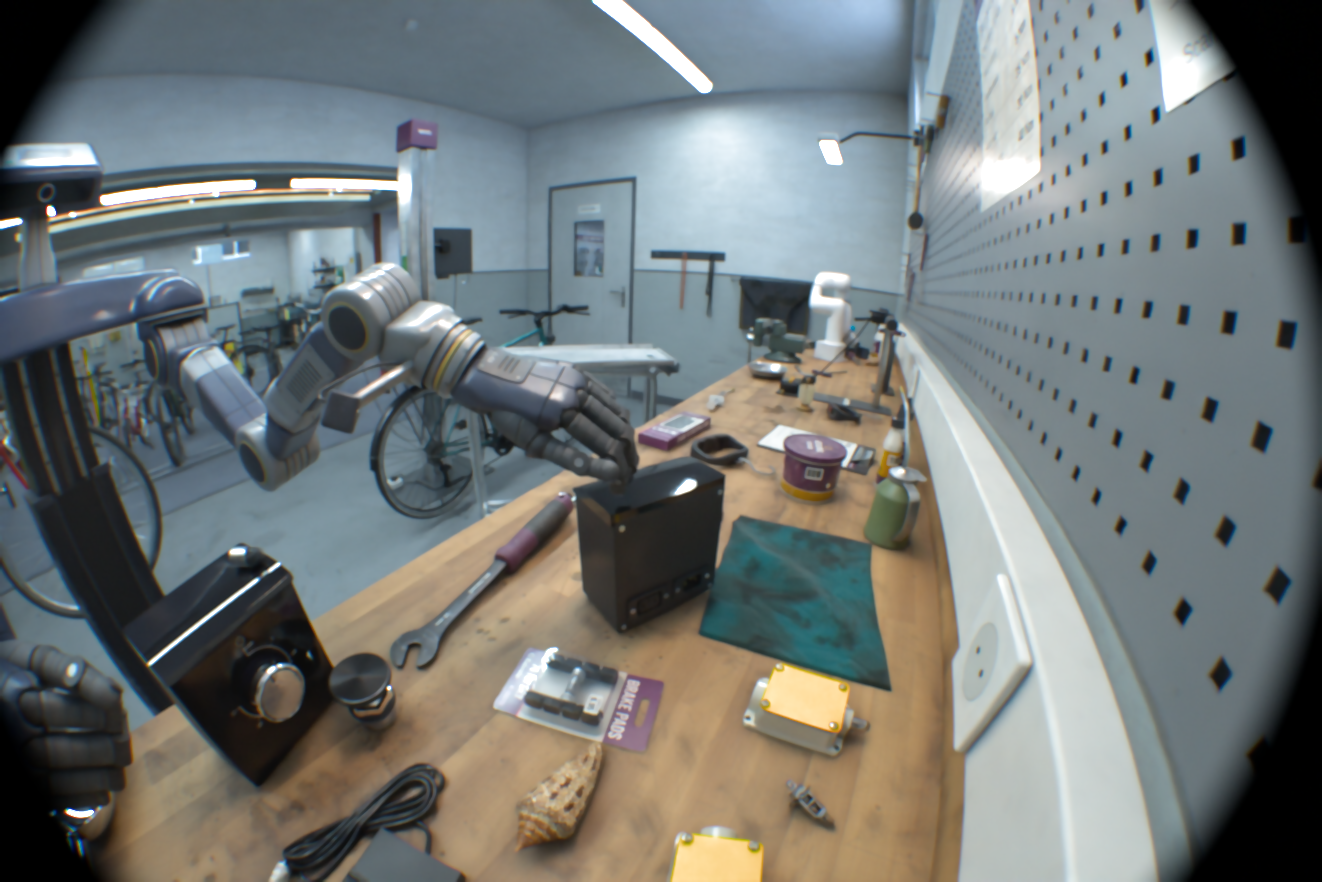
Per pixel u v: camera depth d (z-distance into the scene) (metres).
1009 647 0.173
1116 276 0.165
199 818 0.151
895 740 0.290
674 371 1.652
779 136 2.926
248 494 2.223
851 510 0.666
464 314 3.978
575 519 0.629
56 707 0.060
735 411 1.130
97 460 0.369
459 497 2.253
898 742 0.288
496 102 3.117
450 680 0.350
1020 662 0.156
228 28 1.034
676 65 2.370
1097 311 0.192
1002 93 0.346
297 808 0.198
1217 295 0.078
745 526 0.614
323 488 2.400
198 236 3.516
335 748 0.258
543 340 2.595
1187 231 0.092
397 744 0.277
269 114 1.835
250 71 1.530
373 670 0.289
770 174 3.078
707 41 2.113
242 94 1.603
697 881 0.180
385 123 2.643
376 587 0.454
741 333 3.653
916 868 0.182
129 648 0.387
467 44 2.027
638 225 3.781
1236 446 0.069
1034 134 0.272
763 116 2.920
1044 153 0.258
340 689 0.264
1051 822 0.082
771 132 2.943
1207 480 0.084
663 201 3.589
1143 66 0.086
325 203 3.894
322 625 0.382
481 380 0.318
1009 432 0.354
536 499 0.677
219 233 3.767
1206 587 0.073
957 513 0.381
